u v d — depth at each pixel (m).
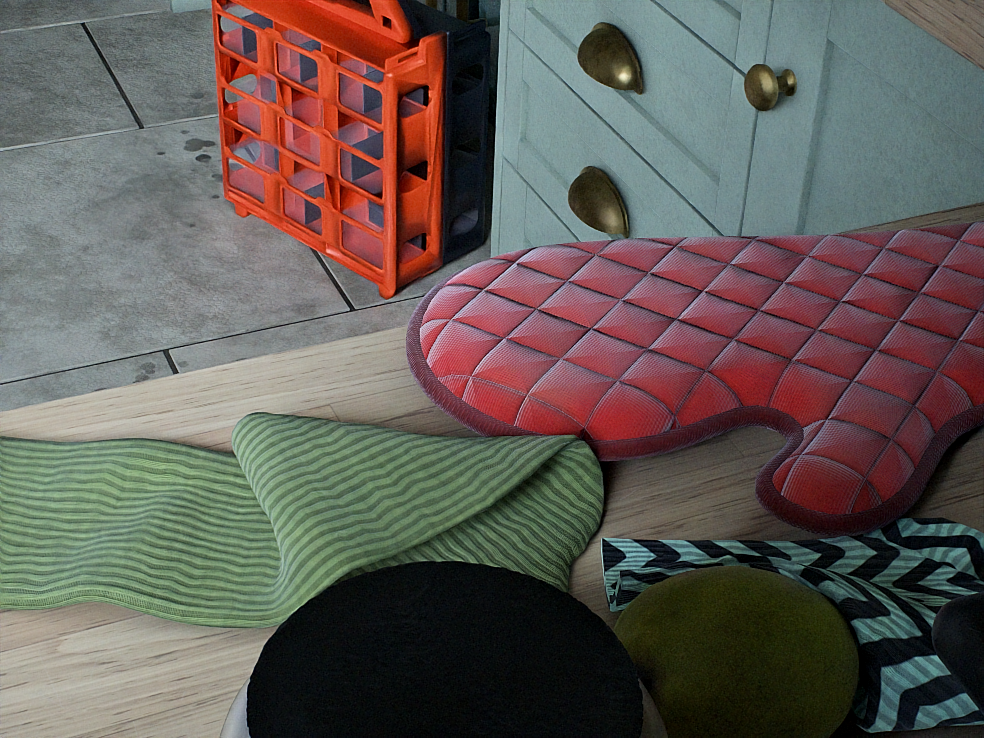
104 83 2.848
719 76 1.332
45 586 0.539
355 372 0.648
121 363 2.201
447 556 0.558
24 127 2.712
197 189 2.573
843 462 0.570
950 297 0.655
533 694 0.344
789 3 1.219
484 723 0.337
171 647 0.527
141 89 2.835
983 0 0.964
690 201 1.419
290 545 0.534
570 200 1.579
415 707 0.340
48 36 2.989
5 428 0.613
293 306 2.323
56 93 2.812
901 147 1.145
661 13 1.398
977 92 1.048
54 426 0.615
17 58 2.914
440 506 0.555
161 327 2.271
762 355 0.619
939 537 0.573
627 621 0.478
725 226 1.373
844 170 1.214
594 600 0.550
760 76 1.219
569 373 0.605
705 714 0.453
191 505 0.571
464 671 0.348
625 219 1.536
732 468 0.609
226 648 0.527
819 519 0.561
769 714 0.453
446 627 0.359
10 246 2.422
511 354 0.614
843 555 0.558
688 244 0.680
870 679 0.482
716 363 0.614
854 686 0.473
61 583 0.538
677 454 0.614
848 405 0.596
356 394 0.637
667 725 0.457
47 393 2.143
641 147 1.481
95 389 2.153
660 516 0.586
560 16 1.595
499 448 0.574
